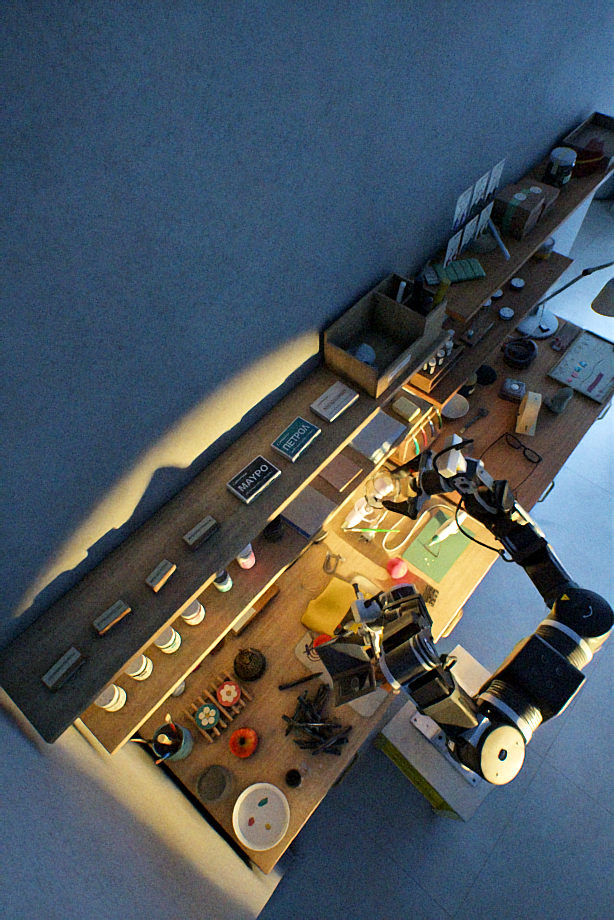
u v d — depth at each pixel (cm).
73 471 72.8
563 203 134.7
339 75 70.2
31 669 80.6
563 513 244.6
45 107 45.8
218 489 96.0
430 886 175.7
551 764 192.8
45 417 64.1
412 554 154.9
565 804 186.4
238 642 143.4
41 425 64.3
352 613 116.0
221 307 77.6
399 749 154.7
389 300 105.8
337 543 157.6
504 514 110.8
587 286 322.6
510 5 92.0
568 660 93.8
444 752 152.6
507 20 93.9
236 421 98.2
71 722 77.5
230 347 84.5
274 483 96.3
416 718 157.9
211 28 53.3
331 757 128.7
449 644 215.7
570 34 116.2
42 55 43.6
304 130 70.8
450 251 113.9
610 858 178.2
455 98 94.9
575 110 144.0
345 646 122.6
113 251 58.7
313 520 119.6
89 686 79.1
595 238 345.9
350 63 70.5
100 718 99.9
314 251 87.6
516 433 178.7
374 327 114.5
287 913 173.1
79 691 78.8
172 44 51.2
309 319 98.1
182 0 49.7
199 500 94.9
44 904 46.9
